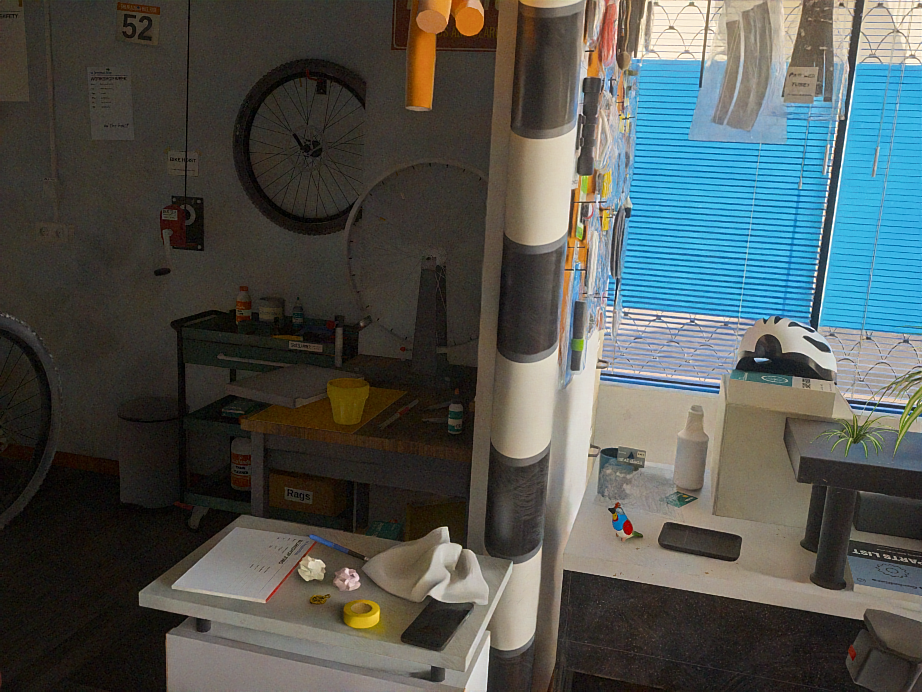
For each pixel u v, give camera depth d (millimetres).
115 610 2855
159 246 3728
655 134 3197
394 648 1344
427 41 1527
